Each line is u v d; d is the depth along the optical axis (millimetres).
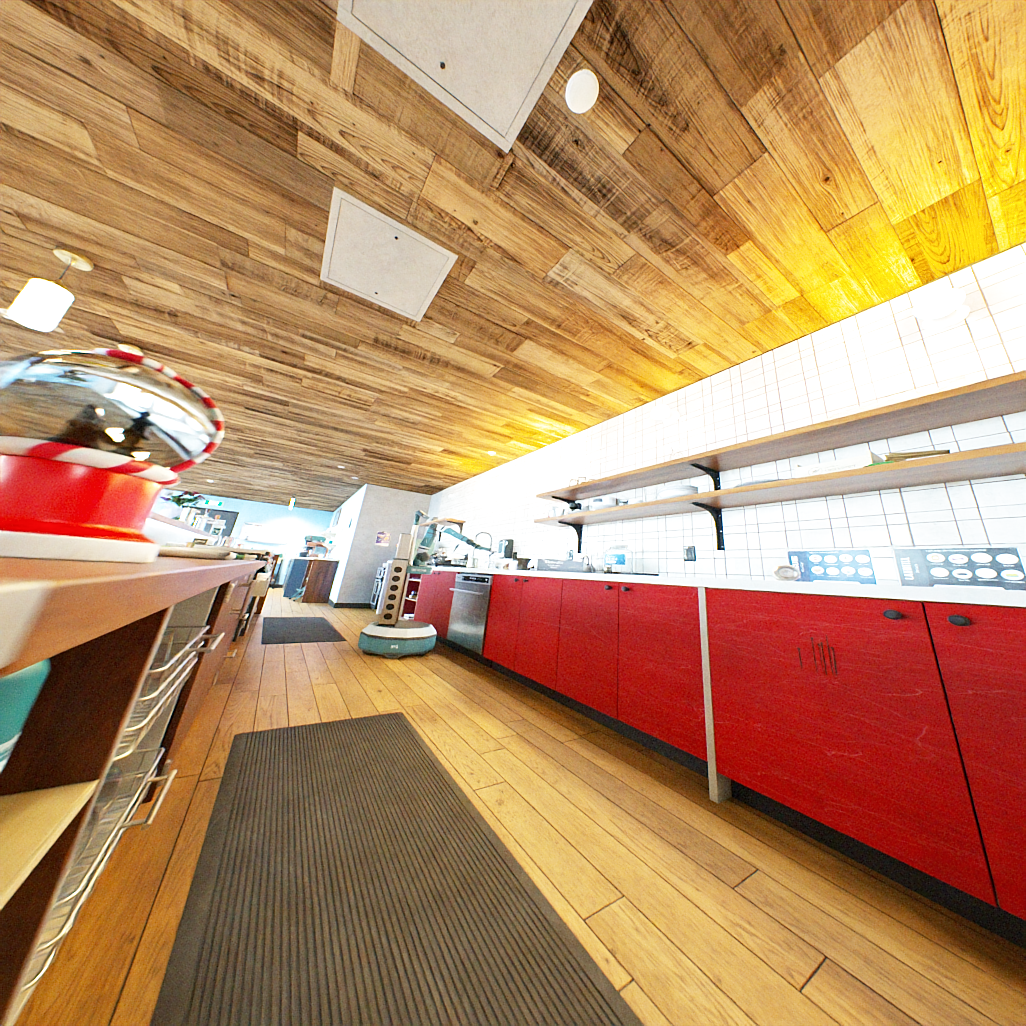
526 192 1225
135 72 986
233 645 2524
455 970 558
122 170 1242
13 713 357
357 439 3734
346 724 1391
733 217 1258
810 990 566
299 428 3533
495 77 944
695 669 1227
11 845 335
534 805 978
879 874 816
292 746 1195
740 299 1613
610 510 2197
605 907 688
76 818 423
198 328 2077
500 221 1330
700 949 618
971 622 758
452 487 5448
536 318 1816
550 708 1717
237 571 657
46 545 256
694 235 1335
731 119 999
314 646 2659
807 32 835
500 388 2523
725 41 856
